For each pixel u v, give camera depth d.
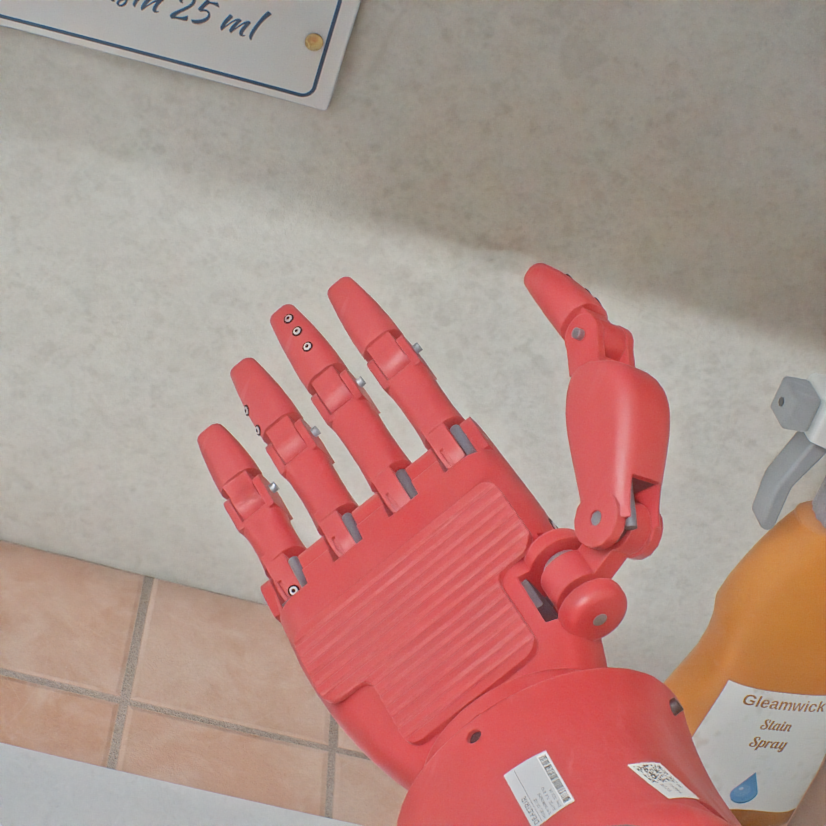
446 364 0.846
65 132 0.783
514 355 0.843
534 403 0.857
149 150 0.788
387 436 0.529
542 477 0.879
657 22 0.755
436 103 0.776
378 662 0.467
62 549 0.904
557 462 0.875
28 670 0.823
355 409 0.537
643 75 0.768
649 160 0.790
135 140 0.785
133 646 0.859
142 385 0.852
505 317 0.832
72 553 0.905
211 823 0.776
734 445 0.869
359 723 0.466
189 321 0.834
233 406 0.858
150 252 0.815
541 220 0.806
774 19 0.754
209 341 0.839
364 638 0.474
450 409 0.521
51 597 0.871
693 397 0.855
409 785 0.453
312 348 0.556
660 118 0.779
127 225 0.807
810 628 0.785
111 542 0.901
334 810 0.808
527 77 0.769
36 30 0.748
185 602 0.898
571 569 0.454
